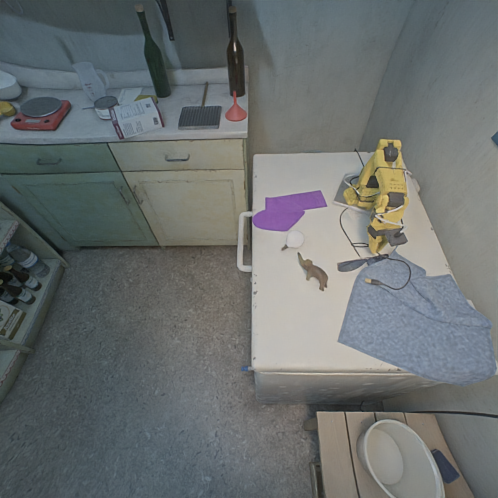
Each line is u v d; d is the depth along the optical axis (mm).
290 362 664
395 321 703
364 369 655
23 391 1450
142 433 1322
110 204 1502
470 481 867
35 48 1291
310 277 757
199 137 1153
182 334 1578
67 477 1257
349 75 1325
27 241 1602
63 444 1316
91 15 1180
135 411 1375
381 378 742
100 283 1782
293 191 973
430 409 978
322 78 1340
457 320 681
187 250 1894
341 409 1343
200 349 1528
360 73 1316
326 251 831
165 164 1273
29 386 1461
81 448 1302
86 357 1529
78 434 1332
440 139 914
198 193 1419
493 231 716
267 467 1231
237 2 1116
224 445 1283
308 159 1061
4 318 1428
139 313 1659
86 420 1361
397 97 1190
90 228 1682
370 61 1274
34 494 1248
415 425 919
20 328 1511
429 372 644
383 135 1331
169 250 1900
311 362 662
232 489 1195
